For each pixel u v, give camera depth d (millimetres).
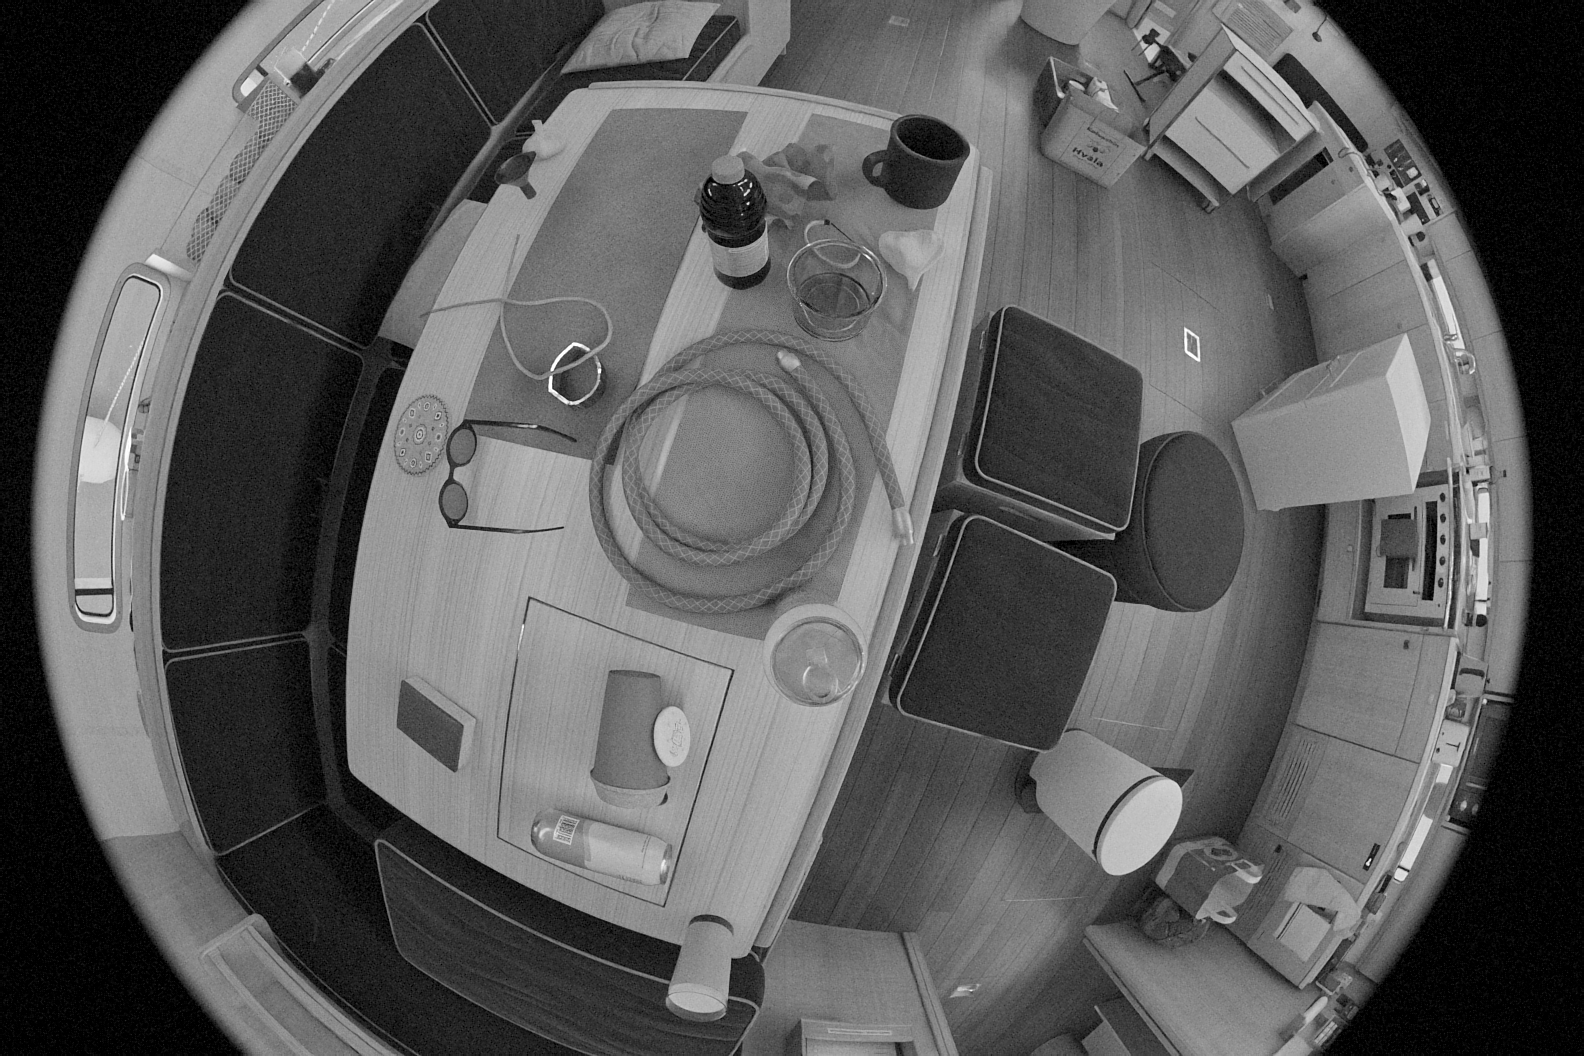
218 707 400
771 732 447
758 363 458
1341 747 749
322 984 243
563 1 602
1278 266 1230
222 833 304
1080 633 749
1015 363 766
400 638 451
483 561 454
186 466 322
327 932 364
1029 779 1153
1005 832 1160
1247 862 839
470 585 453
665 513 454
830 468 455
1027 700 741
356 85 316
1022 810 1163
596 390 437
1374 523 827
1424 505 520
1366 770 563
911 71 1255
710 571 452
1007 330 773
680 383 434
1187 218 1233
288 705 620
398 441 454
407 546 455
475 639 451
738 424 456
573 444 454
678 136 468
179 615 322
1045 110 1198
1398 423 439
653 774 390
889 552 453
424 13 315
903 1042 624
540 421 455
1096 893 1144
